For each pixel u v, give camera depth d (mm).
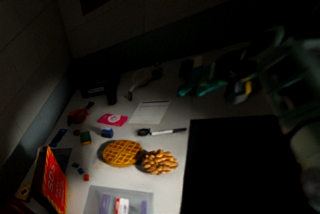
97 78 1276
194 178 1135
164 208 576
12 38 839
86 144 964
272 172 922
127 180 707
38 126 1122
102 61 1249
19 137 991
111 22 1036
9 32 819
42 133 1171
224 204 1102
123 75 1210
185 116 749
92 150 918
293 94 247
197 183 1109
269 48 281
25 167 1079
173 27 920
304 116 223
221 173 1073
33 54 977
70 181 866
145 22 960
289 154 935
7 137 915
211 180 1078
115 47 1134
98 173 805
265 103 612
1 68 814
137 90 1028
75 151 984
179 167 631
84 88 1211
